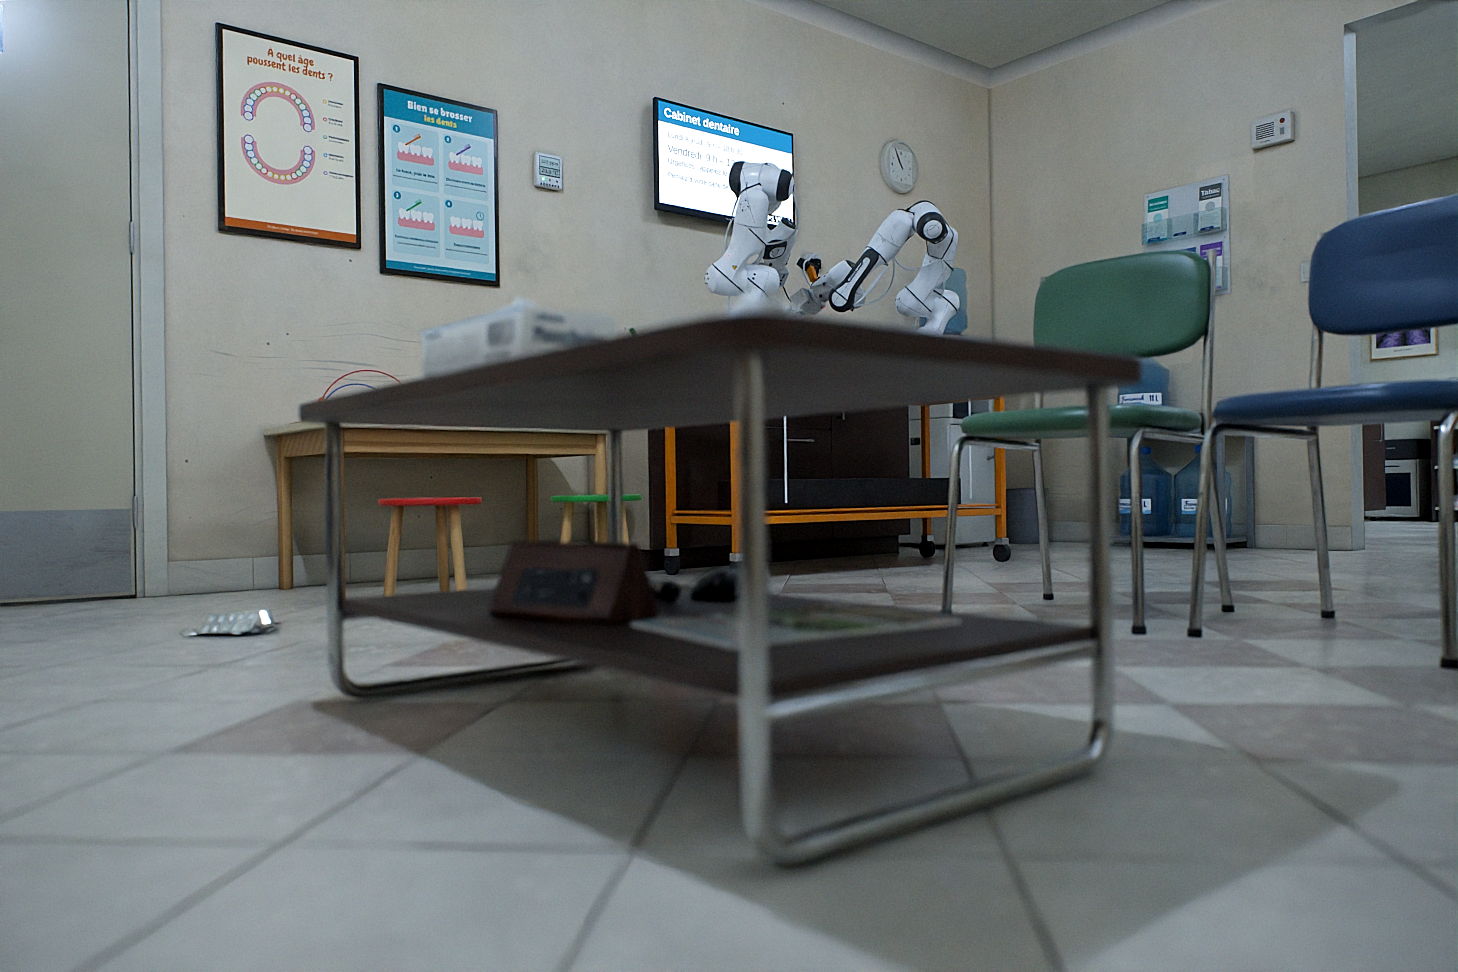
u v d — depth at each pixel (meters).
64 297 3.022
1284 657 1.781
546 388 1.059
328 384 3.485
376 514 3.581
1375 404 1.744
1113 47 5.156
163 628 2.393
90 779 1.120
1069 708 1.400
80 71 3.054
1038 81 5.482
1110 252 5.178
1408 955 0.661
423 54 3.706
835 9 4.898
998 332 5.687
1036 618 2.339
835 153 4.978
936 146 5.439
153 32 3.160
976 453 4.993
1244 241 4.681
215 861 0.863
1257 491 4.648
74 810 1.010
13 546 2.938
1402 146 7.048
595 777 1.099
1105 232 5.198
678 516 3.608
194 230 3.237
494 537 3.853
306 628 2.355
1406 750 1.159
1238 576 3.288
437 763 1.165
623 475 3.912
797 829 0.922
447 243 3.738
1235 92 4.705
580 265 4.096
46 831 0.948
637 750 1.210
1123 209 5.124
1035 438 2.575
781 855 0.810
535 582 1.249
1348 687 1.513
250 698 1.554
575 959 0.673
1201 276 2.375
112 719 1.421
